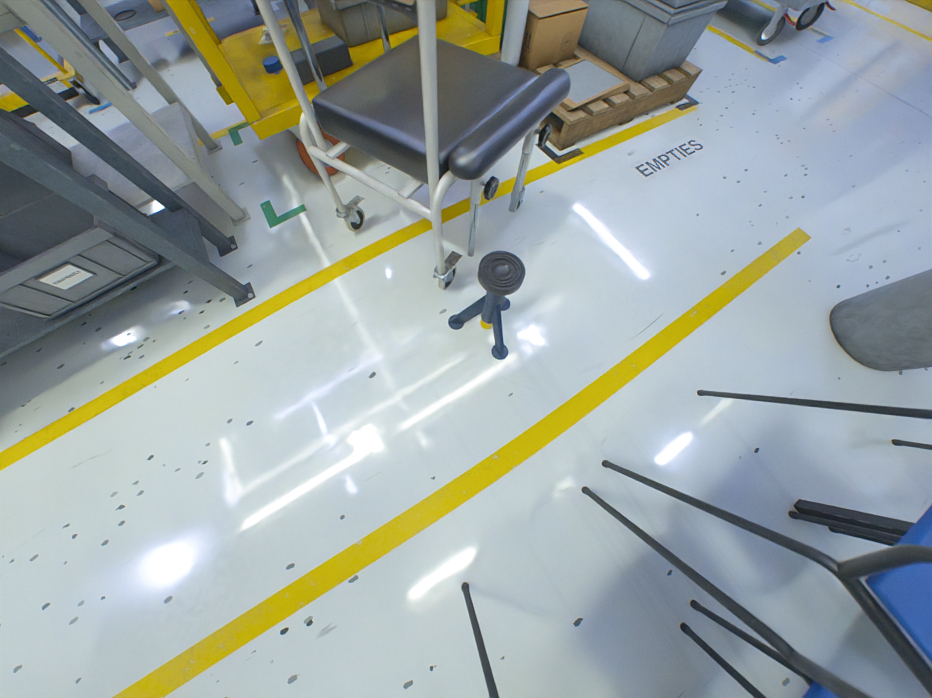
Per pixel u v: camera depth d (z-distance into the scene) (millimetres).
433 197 493
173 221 720
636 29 936
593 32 1061
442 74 545
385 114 501
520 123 469
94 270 592
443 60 565
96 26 1168
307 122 567
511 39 972
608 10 973
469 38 848
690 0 825
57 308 607
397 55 576
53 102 462
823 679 203
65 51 478
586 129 1034
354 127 522
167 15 1191
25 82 427
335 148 589
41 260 514
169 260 675
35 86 437
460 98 515
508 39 976
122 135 863
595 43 1079
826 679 201
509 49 1003
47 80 1136
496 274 523
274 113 726
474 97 516
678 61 1056
